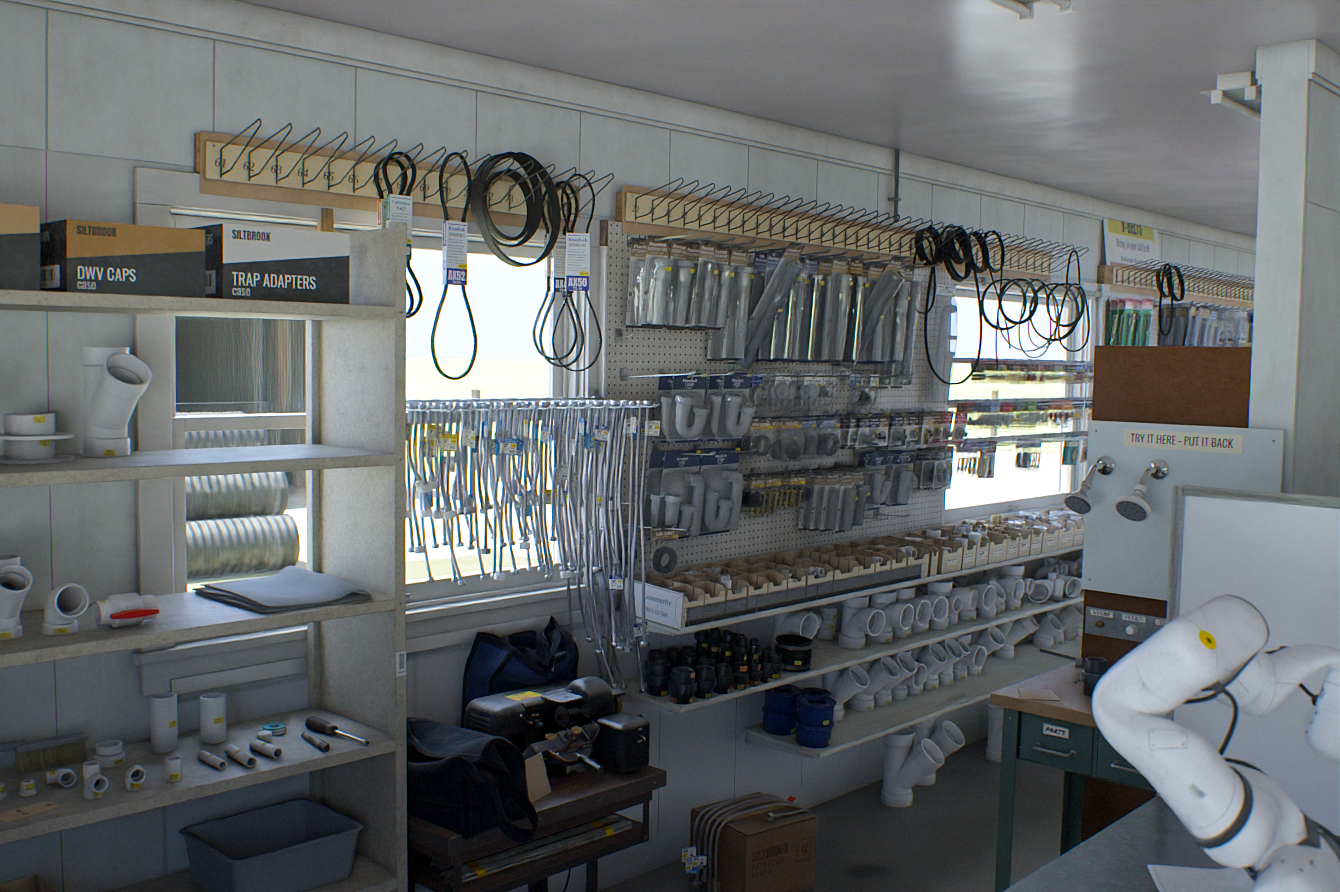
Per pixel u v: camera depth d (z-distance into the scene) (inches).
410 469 136.88
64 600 103.85
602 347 160.74
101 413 109.30
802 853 168.29
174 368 125.34
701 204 171.22
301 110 129.77
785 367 171.90
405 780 123.26
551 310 161.06
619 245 161.34
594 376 161.13
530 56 146.01
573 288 149.98
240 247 111.22
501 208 148.14
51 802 102.29
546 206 153.05
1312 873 55.96
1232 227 305.50
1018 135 190.33
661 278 158.67
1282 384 132.86
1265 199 133.15
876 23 128.83
